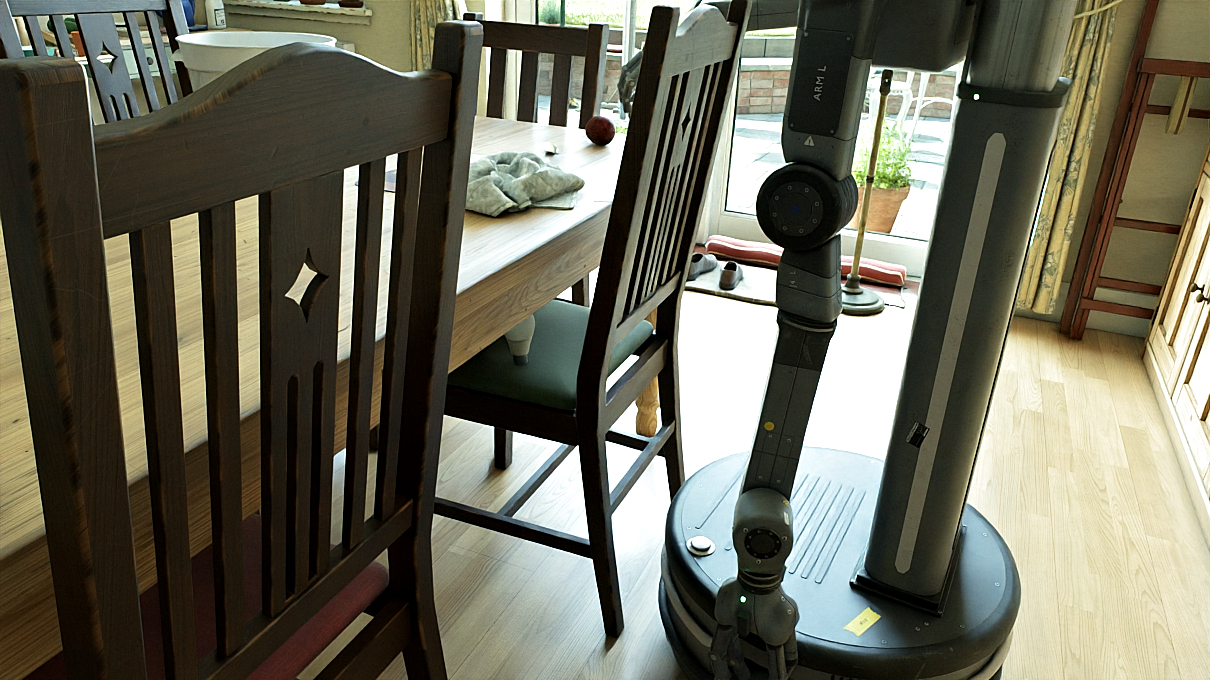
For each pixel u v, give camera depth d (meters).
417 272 0.831
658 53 1.153
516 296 1.338
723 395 2.476
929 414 1.199
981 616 1.296
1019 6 0.995
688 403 2.422
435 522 1.871
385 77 0.652
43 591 0.679
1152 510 2.035
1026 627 1.652
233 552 0.684
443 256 0.815
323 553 0.814
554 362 1.547
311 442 0.733
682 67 1.259
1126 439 2.343
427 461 0.930
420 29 3.579
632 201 1.247
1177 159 2.800
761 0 1.667
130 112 1.831
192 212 0.523
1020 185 1.048
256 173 0.562
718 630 1.189
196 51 1.655
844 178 1.018
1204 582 1.799
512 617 1.616
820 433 2.300
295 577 0.783
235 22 4.112
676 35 1.196
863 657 1.214
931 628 1.268
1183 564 1.851
